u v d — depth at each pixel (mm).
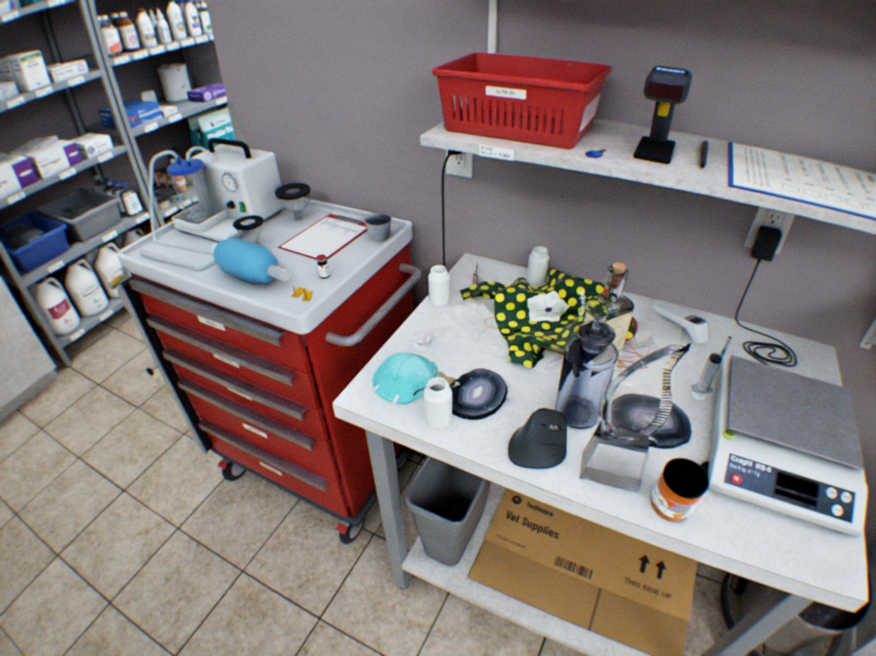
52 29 2016
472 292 1138
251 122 1380
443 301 1114
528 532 1385
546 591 1252
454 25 977
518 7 903
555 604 1225
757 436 733
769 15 727
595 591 1247
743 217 939
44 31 2005
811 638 1063
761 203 681
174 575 1474
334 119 1248
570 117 769
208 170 1222
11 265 1870
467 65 923
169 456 1841
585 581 1269
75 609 1360
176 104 2569
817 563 630
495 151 825
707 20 776
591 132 884
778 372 841
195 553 1536
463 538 1223
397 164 1242
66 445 1868
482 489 1181
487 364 967
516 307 1070
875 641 1044
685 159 780
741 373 841
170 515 1642
